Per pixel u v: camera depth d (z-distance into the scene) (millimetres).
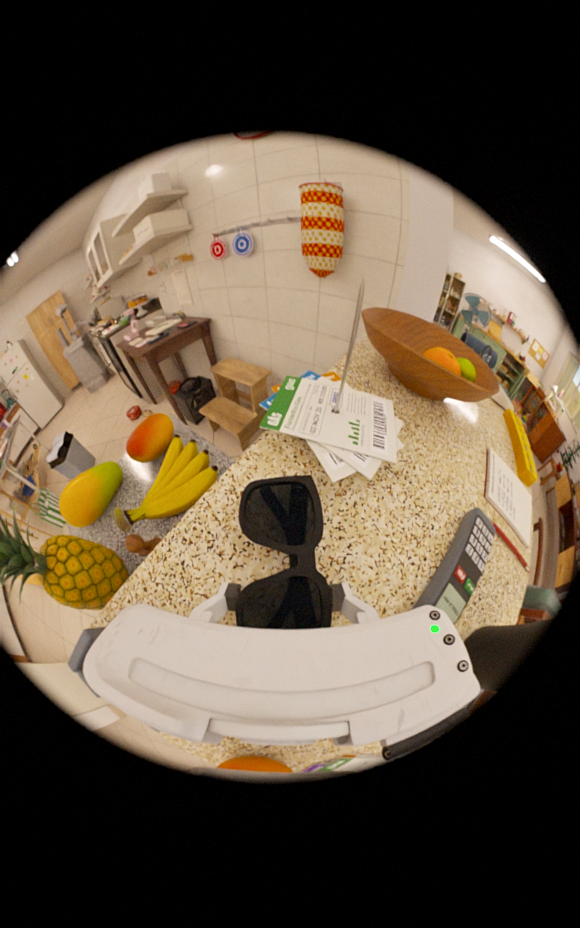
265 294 773
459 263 1064
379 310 267
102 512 293
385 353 212
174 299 1146
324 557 145
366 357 309
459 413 227
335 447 174
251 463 198
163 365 1722
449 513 148
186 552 152
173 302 1182
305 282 617
